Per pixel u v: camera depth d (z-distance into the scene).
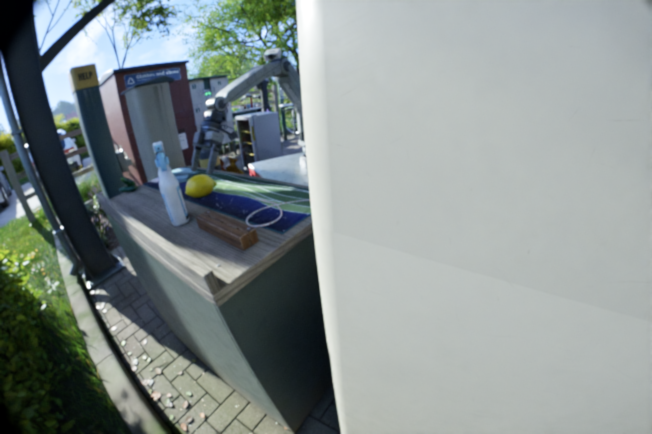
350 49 0.137
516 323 0.167
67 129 7.925
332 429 0.870
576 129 0.097
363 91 0.148
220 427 0.842
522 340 0.170
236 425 0.860
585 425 0.168
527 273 0.147
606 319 0.125
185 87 2.946
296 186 0.802
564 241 0.125
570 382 0.160
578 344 0.144
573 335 0.144
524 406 0.201
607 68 0.075
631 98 0.074
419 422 0.321
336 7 0.126
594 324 0.131
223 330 0.490
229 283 0.424
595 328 0.132
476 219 0.150
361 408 0.393
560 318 0.145
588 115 0.090
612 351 0.129
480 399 0.229
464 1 0.094
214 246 0.522
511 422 0.222
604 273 0.116
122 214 0.586
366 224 0.197
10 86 0.735
